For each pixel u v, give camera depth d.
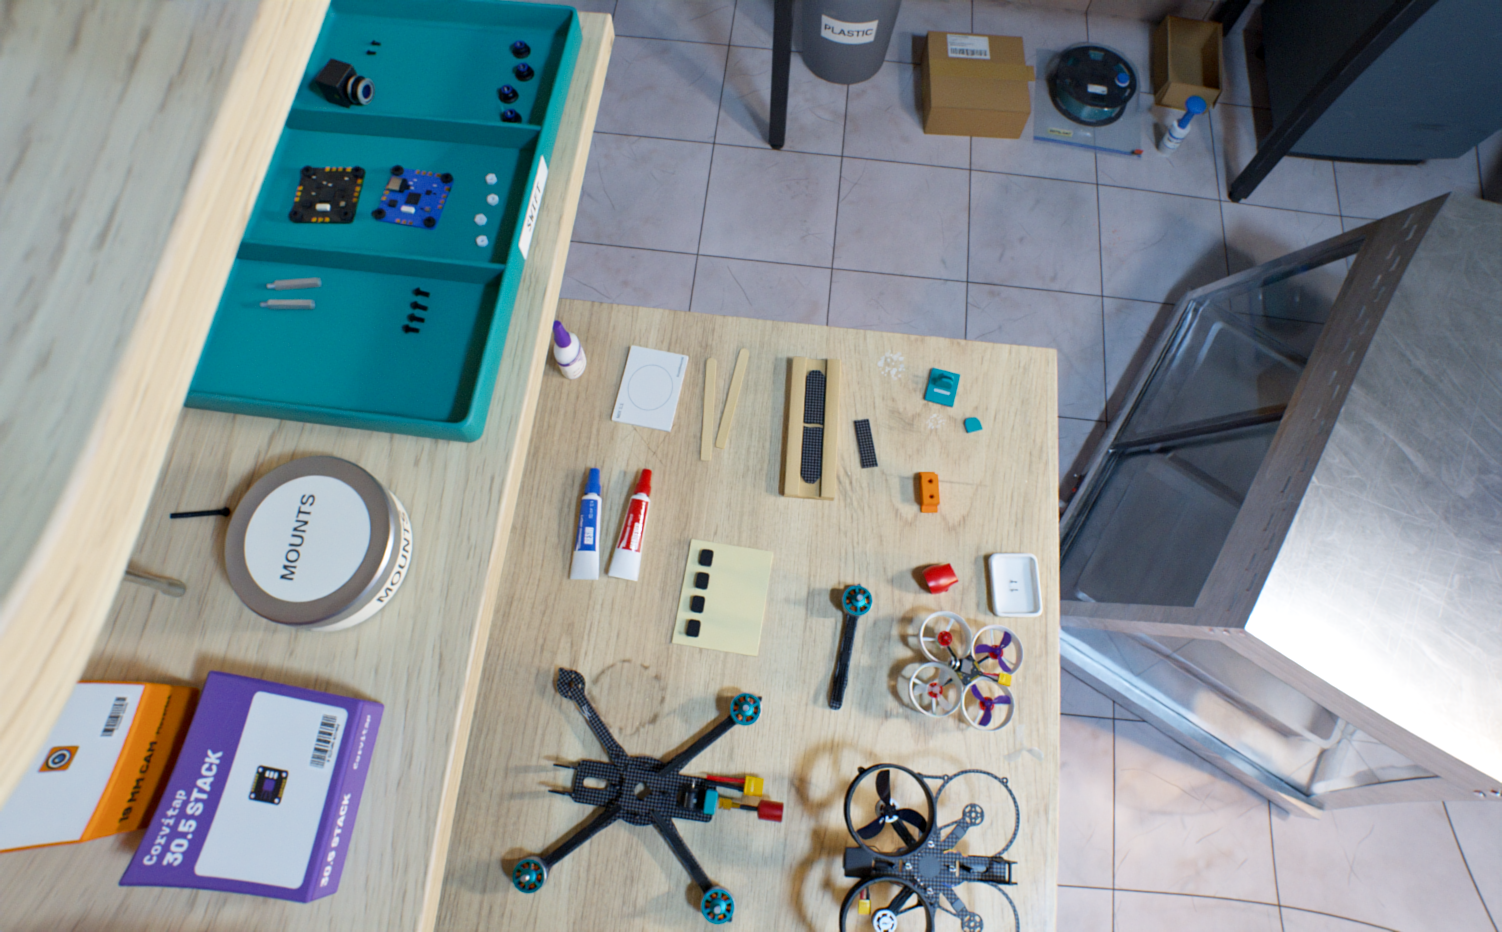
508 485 0.434
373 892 0.369
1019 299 1.891
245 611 0.409
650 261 1.902
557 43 0.523
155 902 0.367
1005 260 1.923
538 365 0.463
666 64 2.085
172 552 0.417
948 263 1.918
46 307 0.172
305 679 0.399
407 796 0.383
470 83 0.512
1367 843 1.536
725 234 1.929
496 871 0.716
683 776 0.739
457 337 0.456
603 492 0.828
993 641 0.771
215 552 0.418
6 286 0.173
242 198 0.198
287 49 0.209
